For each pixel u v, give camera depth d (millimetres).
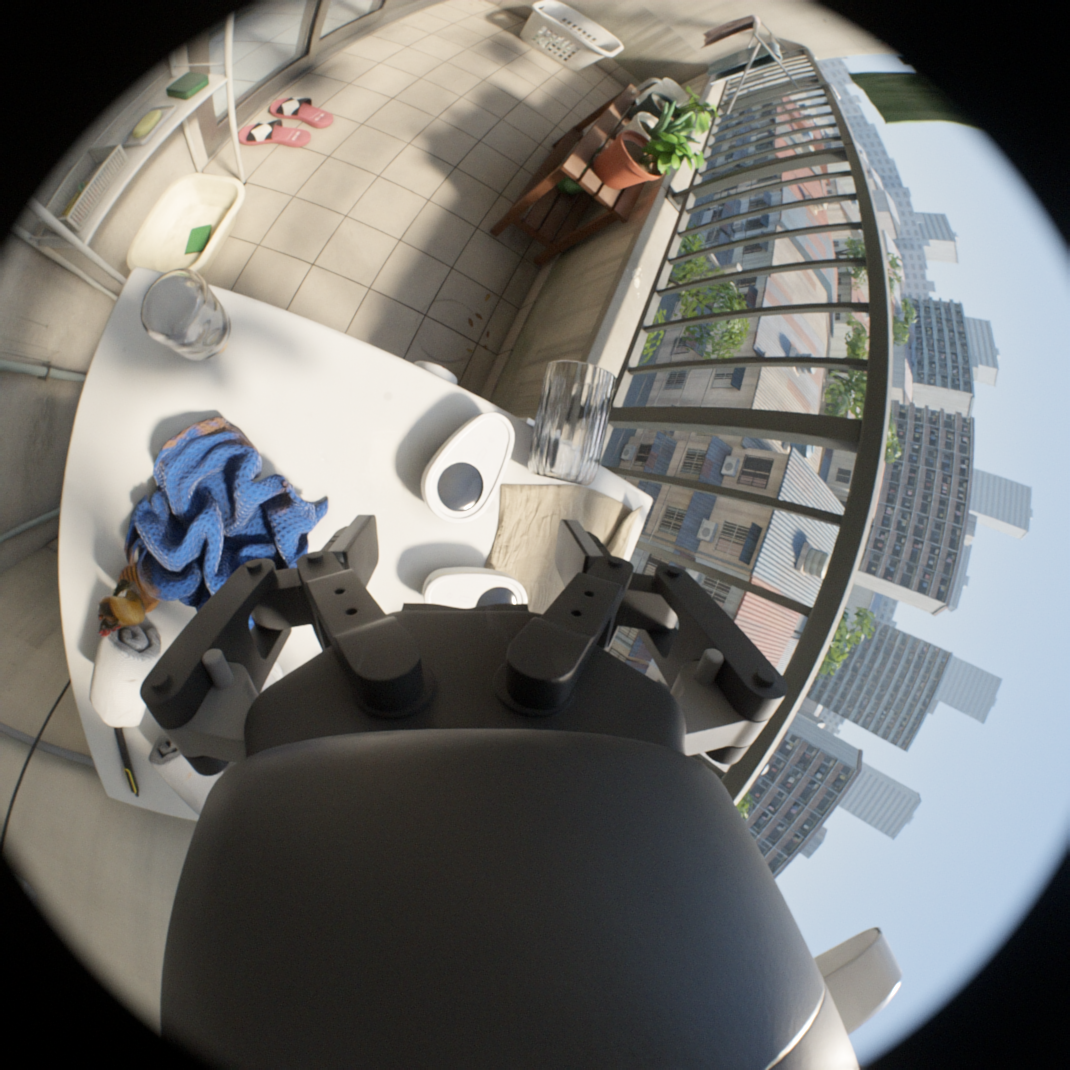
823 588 292
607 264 731
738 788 296
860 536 269
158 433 157
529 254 1030
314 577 84
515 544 348
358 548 113
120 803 179
